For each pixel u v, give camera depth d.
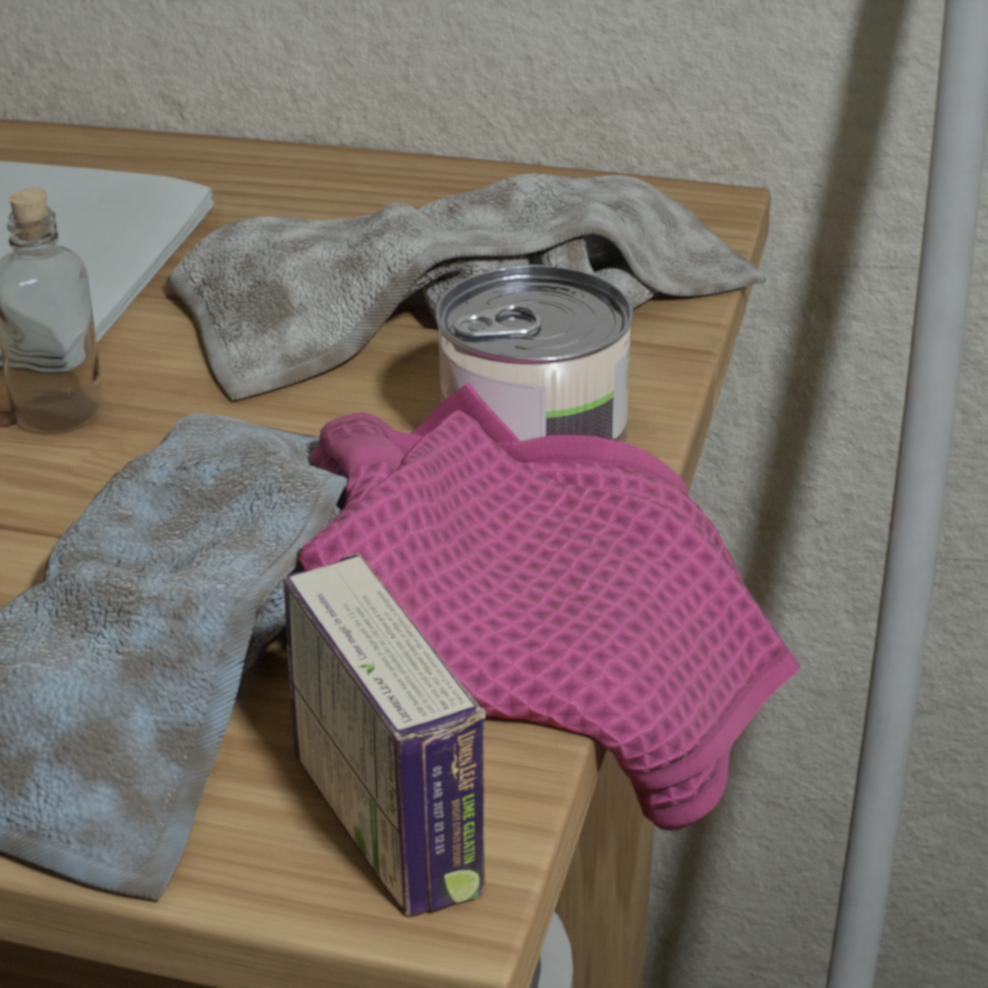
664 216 0.931
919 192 0.987
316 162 1.035
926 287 0.852
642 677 0.662
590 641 0.666
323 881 0.599
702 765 0.675
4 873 0.602
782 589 1.141
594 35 0.987
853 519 1.103
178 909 0.589
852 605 1.134
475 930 0.582
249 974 0.590
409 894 0.580
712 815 1.249
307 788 0.635
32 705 0.615
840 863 1.244
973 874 1.221
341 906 0.591
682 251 0.927
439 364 0.858
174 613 0.636
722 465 1.106
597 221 0.866
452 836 0.572
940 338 0.853
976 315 1.016
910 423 0.868
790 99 0.978
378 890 0.596
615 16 0.979
